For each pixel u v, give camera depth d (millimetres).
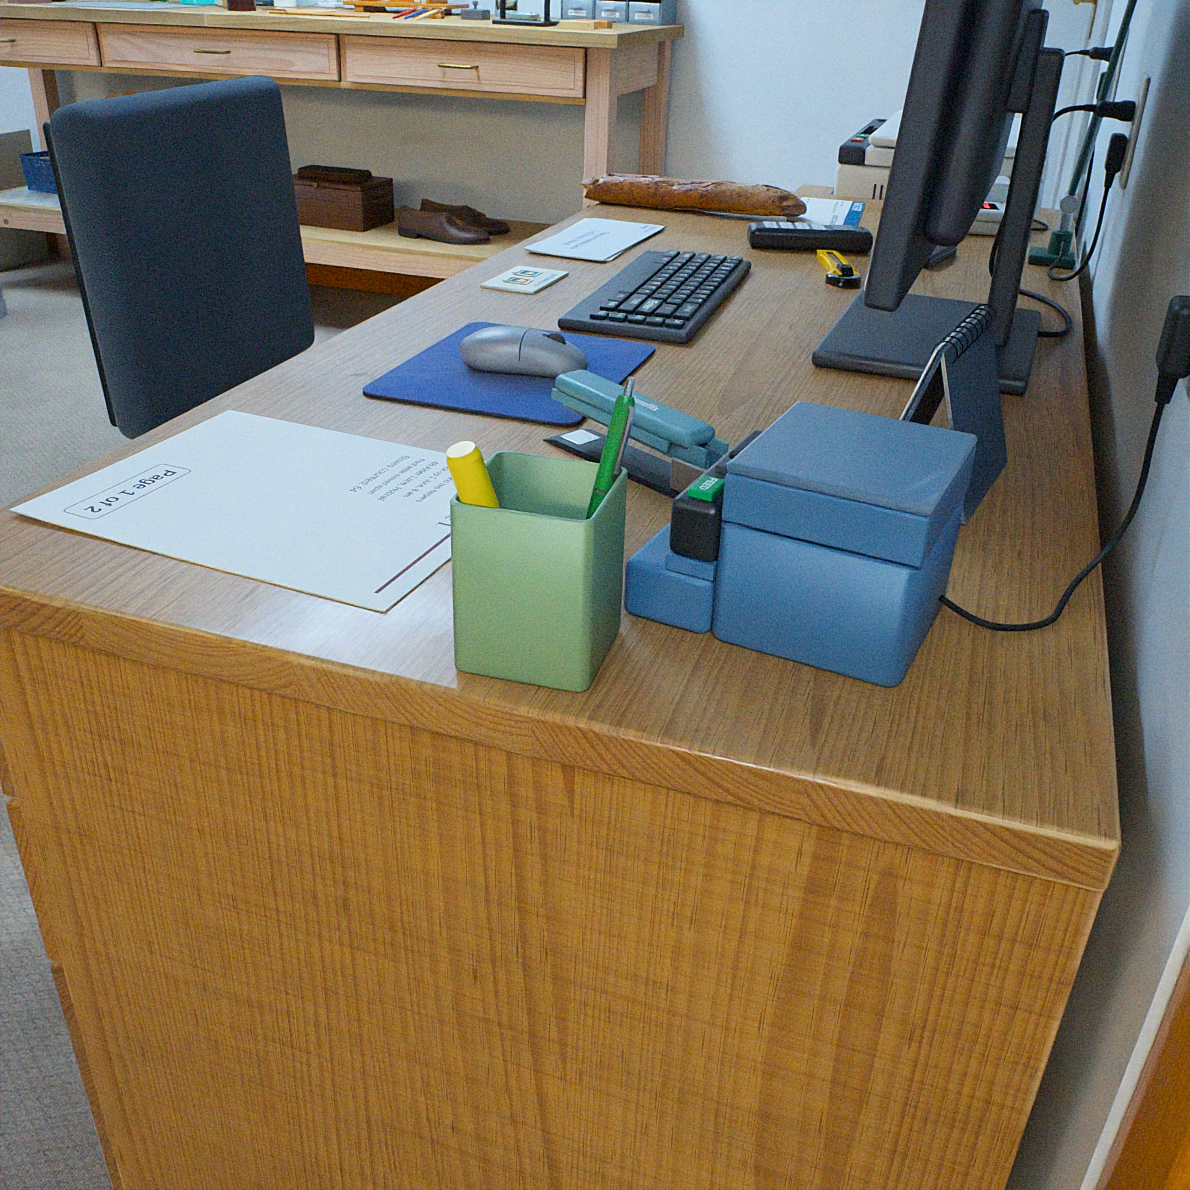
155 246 1278
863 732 562
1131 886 562
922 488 577
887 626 579
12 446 2749
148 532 721
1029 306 1286
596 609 572
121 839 742
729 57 3366
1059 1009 557
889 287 890
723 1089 660
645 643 628
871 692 593
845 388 1014
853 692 593
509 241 3480
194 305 1356
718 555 613
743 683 597
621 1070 681
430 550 713
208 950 764
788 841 565
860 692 593
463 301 1221
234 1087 829
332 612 646
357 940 708
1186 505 610
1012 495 821
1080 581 689
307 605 652
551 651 574
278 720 645
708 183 1666
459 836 638
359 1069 768
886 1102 622
